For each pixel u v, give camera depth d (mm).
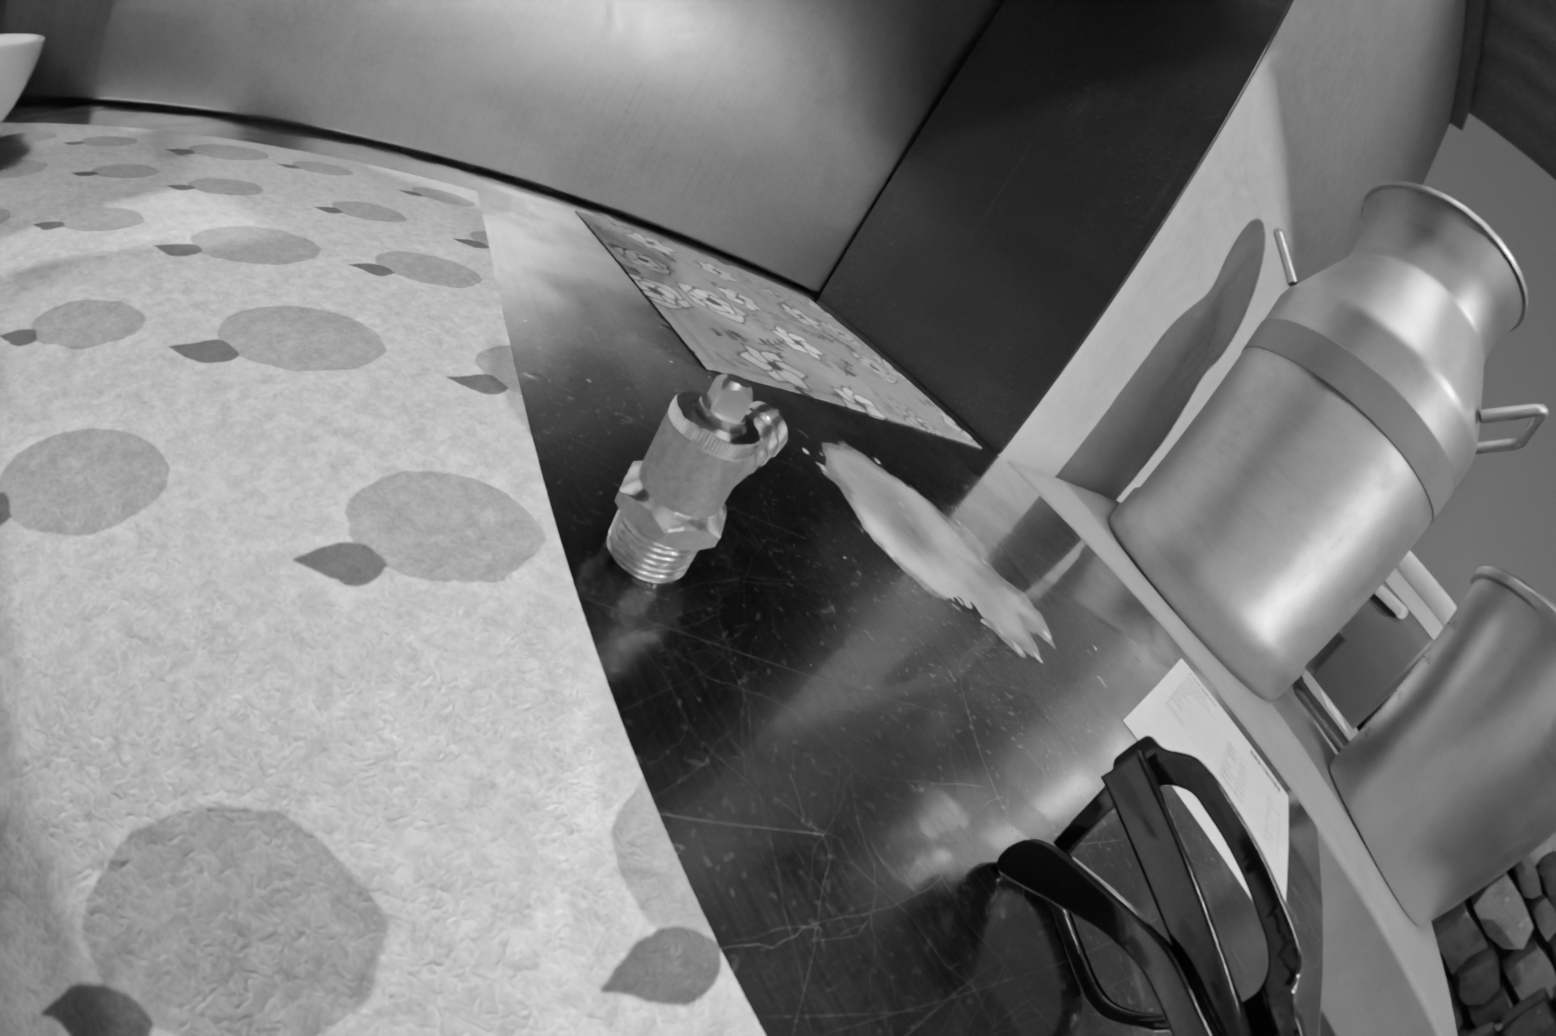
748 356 301
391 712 71
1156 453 703
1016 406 445
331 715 64
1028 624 217
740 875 82
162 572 59
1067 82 389
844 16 410
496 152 384
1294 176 388
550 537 118
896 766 119
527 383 168
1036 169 423
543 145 399
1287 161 362
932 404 465
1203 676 309
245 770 51
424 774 67
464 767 71
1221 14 260
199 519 70
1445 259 215
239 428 89
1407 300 244
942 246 506
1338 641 684
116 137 139
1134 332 438
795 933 77
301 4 217
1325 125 347
